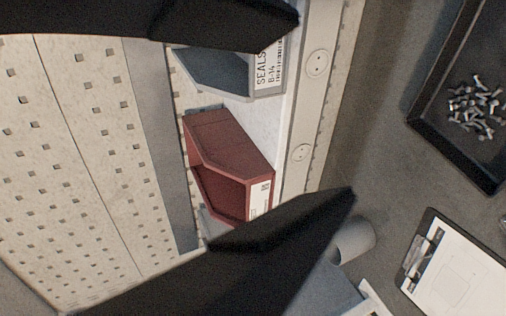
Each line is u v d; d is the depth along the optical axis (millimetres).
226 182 451
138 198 494
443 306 451
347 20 464
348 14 457
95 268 552
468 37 315
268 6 55
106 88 354
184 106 425
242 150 355
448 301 439
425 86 362
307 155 564
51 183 395
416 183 457
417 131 390
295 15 62
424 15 364
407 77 421
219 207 411
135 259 593
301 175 602
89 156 400
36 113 328
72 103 344
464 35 317
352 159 594
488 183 327
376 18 441
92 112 364
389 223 540
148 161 456
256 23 56
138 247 574
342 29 473
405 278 527
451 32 304
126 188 468
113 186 453
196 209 585
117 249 548
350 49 508
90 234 491
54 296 546
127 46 325
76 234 476
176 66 381
